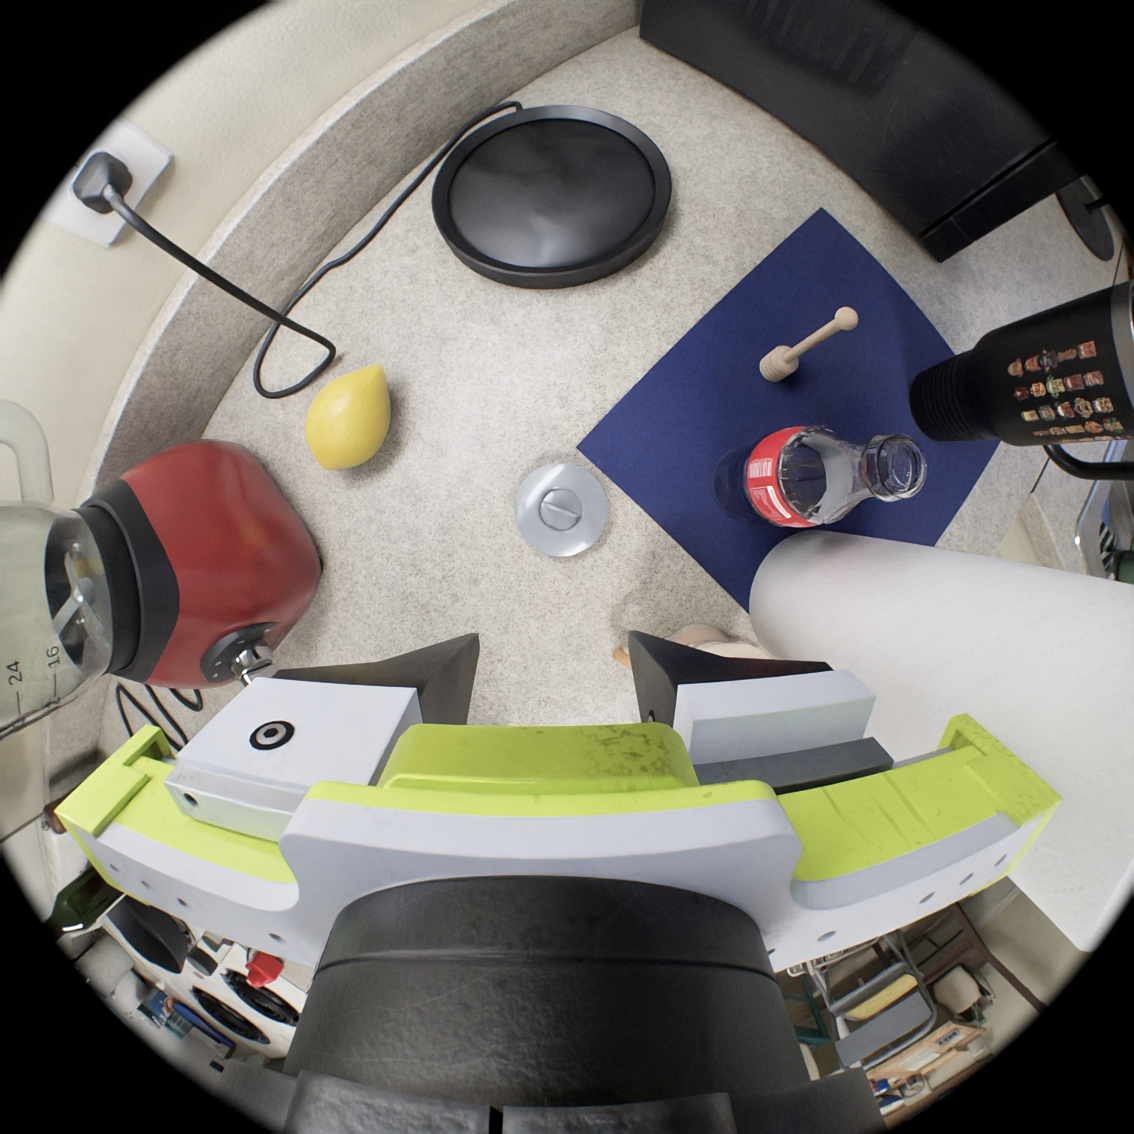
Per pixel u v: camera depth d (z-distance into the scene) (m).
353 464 0.273
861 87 0.157
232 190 0.171
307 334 0.241
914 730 0.121
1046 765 0.063
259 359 0.288
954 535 0.297
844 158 0.230
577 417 0.296
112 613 0.152
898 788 0.059
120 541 0.164
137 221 0.095
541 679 0.323
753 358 0.283
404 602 0.318
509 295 0.284
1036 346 0.140
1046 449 0.189
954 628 0.115
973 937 1.003
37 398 0.137
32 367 0.122
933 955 1.260
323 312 0.287
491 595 0.315
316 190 0.214
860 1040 0.764
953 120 0.128
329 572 0.316
